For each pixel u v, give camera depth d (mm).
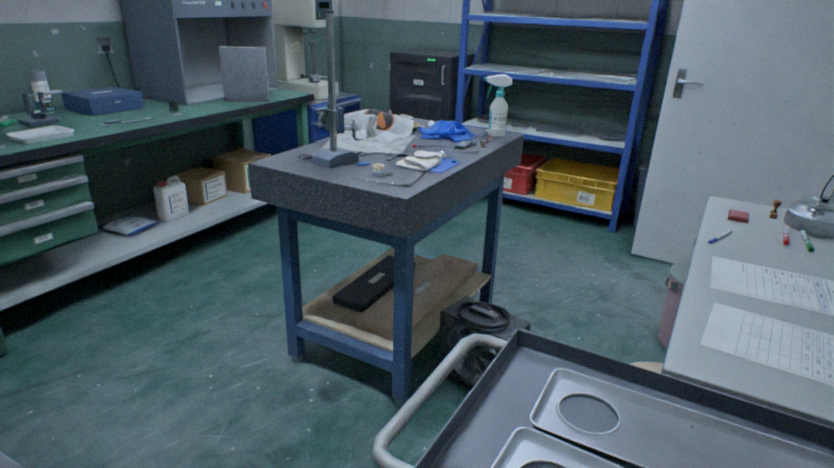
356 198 1692
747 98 2751
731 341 1155
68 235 2354
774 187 2817
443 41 4221
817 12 2508
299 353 2237
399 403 2030
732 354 1113
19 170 2104
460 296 2383
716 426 846
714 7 2700
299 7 3671
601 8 3608
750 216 1841
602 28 3644
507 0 3884
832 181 2683
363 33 4541
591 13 3647
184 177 3266
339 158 1866
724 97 2801
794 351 1130
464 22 3648
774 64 2650
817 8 2503
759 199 2869
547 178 3762
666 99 2941
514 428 833
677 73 2872
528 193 3926
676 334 1174
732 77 2755
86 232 2419
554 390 914
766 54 2654
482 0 3822
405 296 1834
